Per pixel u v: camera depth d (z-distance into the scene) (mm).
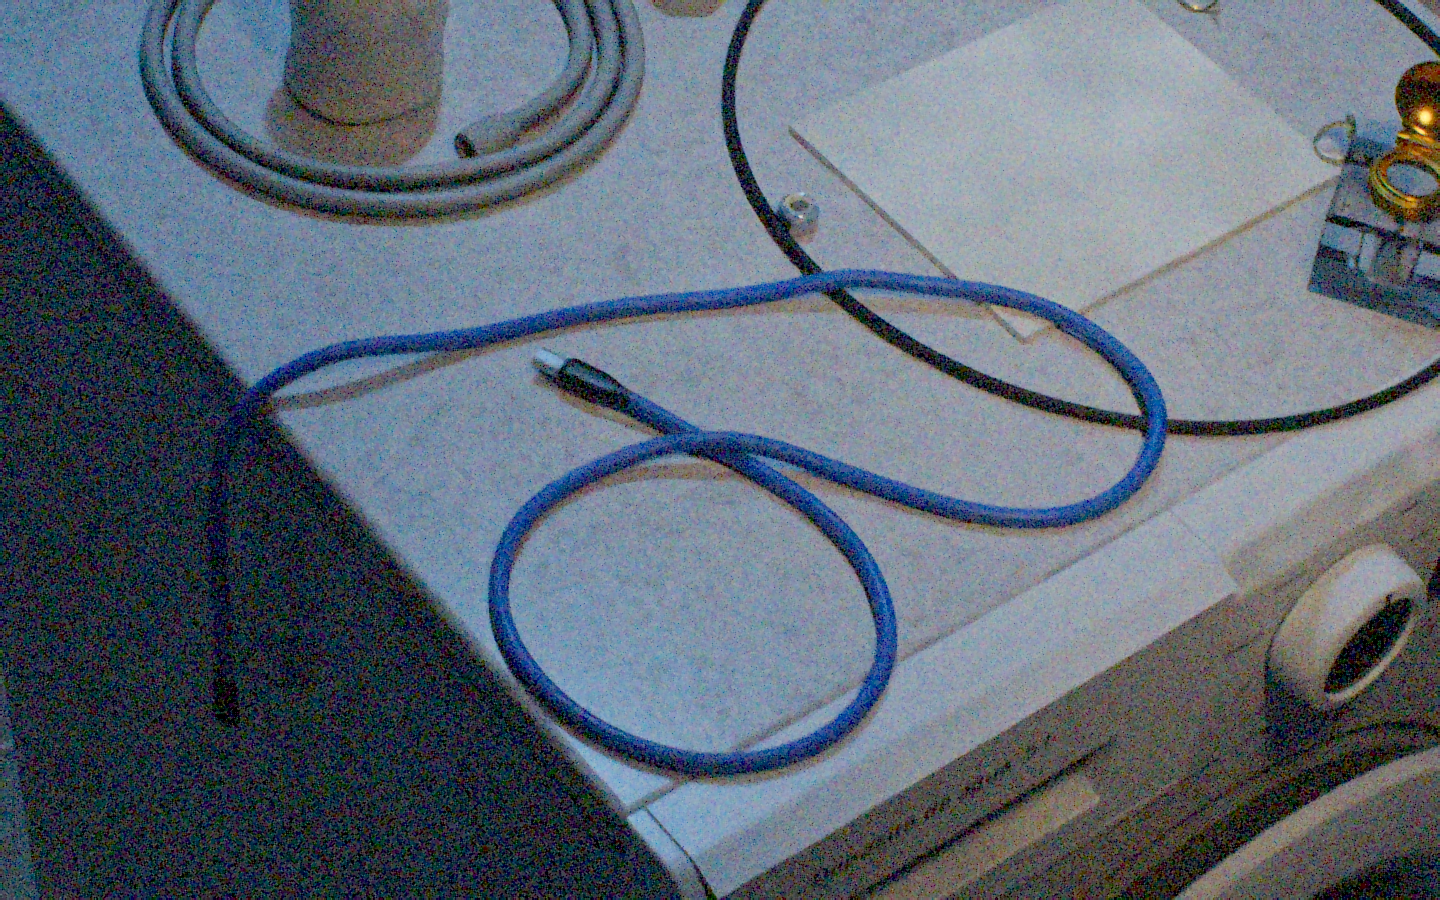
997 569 1215
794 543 1216
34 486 1553
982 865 1244
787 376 1278
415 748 1262
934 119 1388
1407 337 1321
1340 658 1275
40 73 1375
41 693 1703
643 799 1128
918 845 1187
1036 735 1192
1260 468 1262
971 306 1314
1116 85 1414
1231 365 1301
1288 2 1473
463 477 1228
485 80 1391
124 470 1424
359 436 1239
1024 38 1432
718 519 1222
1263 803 1365
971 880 1239
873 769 1146
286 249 1308
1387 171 1313
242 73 1383
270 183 1323
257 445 1269
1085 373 1291
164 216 1317
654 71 1403
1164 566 1222
